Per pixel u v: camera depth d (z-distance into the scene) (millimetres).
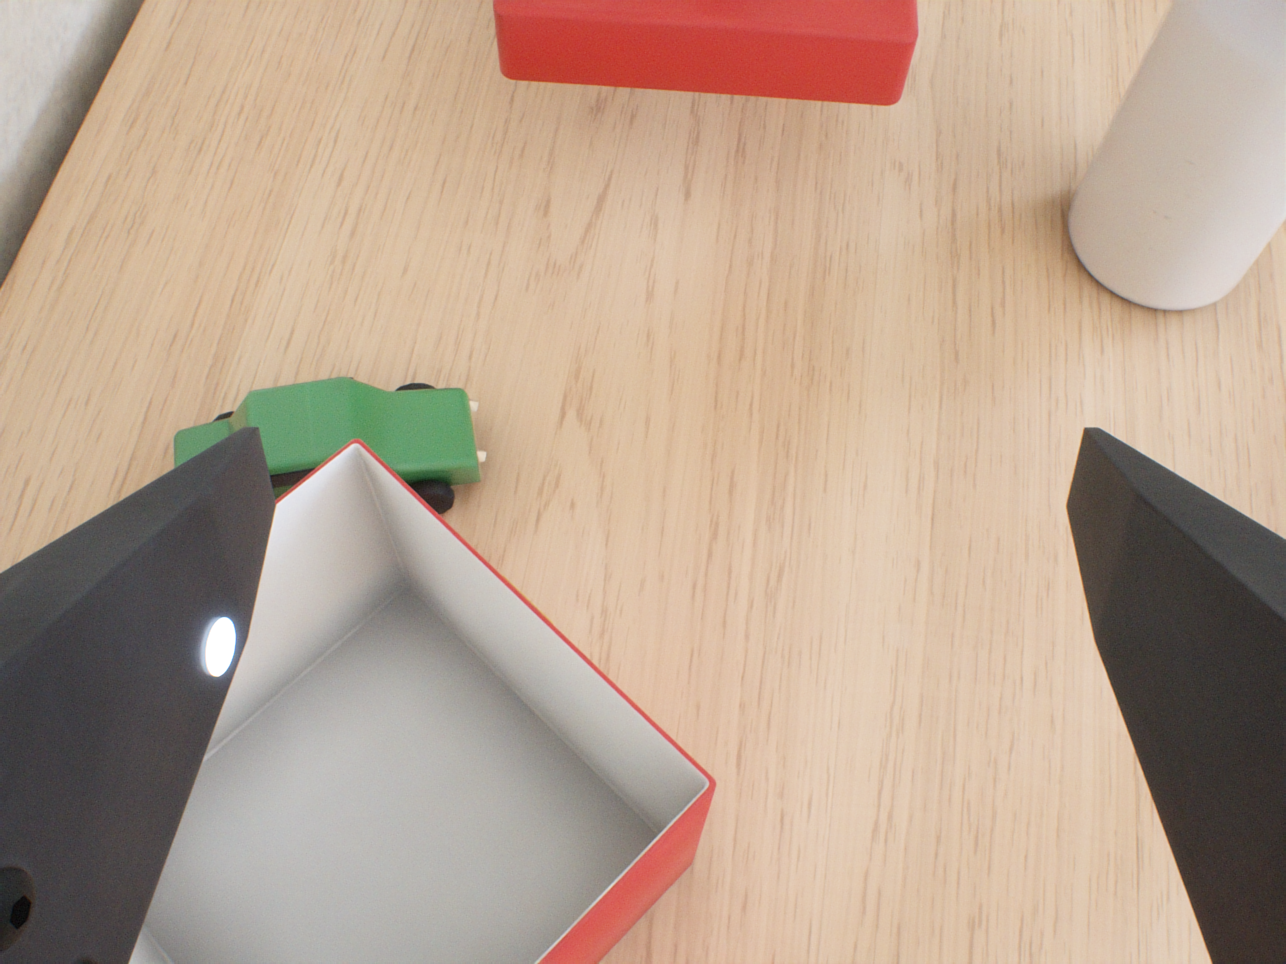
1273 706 92
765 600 410
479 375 447
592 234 478
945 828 376
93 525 104
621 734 317
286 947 351
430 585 378
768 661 400
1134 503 110
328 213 479
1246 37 358
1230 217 415
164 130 497
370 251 471
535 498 425
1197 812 104
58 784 92
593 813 371
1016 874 371
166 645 106
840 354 455
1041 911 366
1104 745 390
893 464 435
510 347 453
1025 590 414
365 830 367
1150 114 407
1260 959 96
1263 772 93
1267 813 93
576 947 286
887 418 443
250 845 364
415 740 380
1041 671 401
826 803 379
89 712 95
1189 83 384
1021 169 500
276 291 461
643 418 440
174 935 352
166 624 106
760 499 427
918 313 465
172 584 106
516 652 348
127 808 102
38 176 513
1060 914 365
